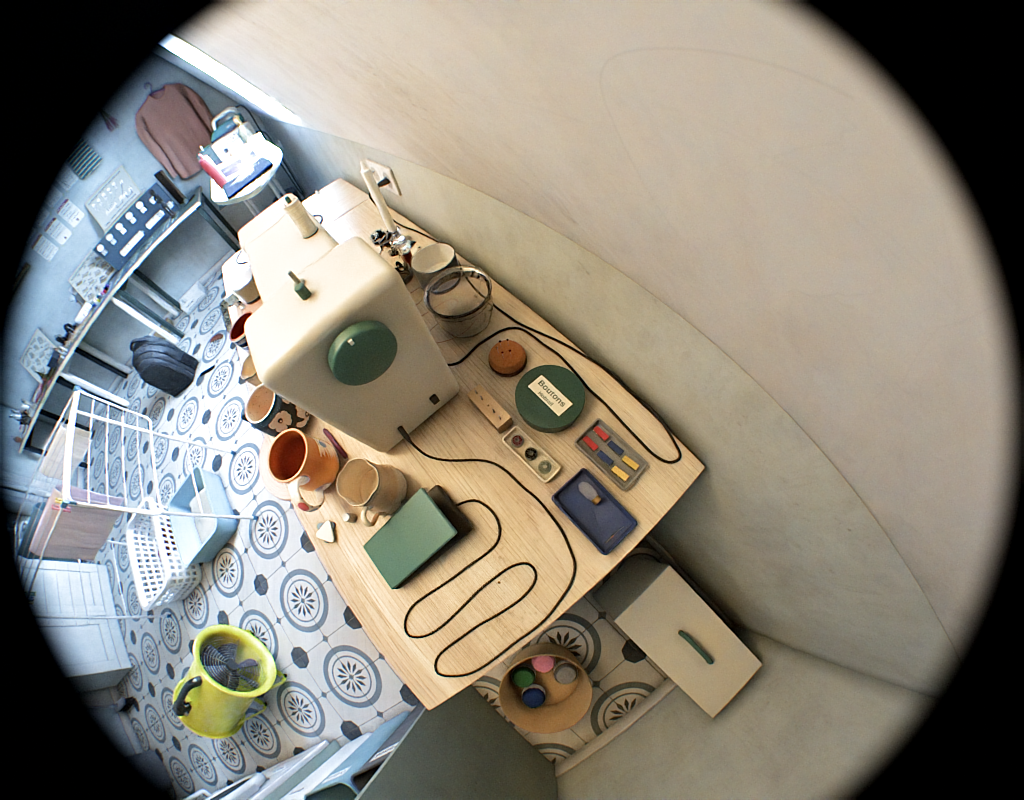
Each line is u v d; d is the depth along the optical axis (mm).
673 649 652
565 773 730
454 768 523
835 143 54
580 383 487
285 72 311
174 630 1042
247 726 859
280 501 1279
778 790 254
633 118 121
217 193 873
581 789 613
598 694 899
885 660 251
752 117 73
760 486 382
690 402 414
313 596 1112
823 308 127
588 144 170
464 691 880
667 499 444
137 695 846
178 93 855
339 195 878
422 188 584
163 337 1904
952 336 57
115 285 1165
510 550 442
